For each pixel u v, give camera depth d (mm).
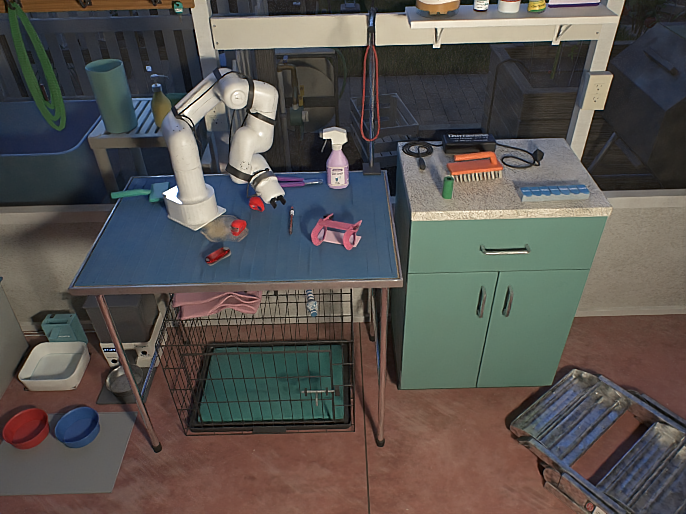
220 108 1768
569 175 1673
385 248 1541
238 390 2098
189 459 1930
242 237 1594
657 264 2273
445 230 1584
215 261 1495
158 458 1935
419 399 2106
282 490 1834
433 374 1981
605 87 1743
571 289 1734
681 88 2074
